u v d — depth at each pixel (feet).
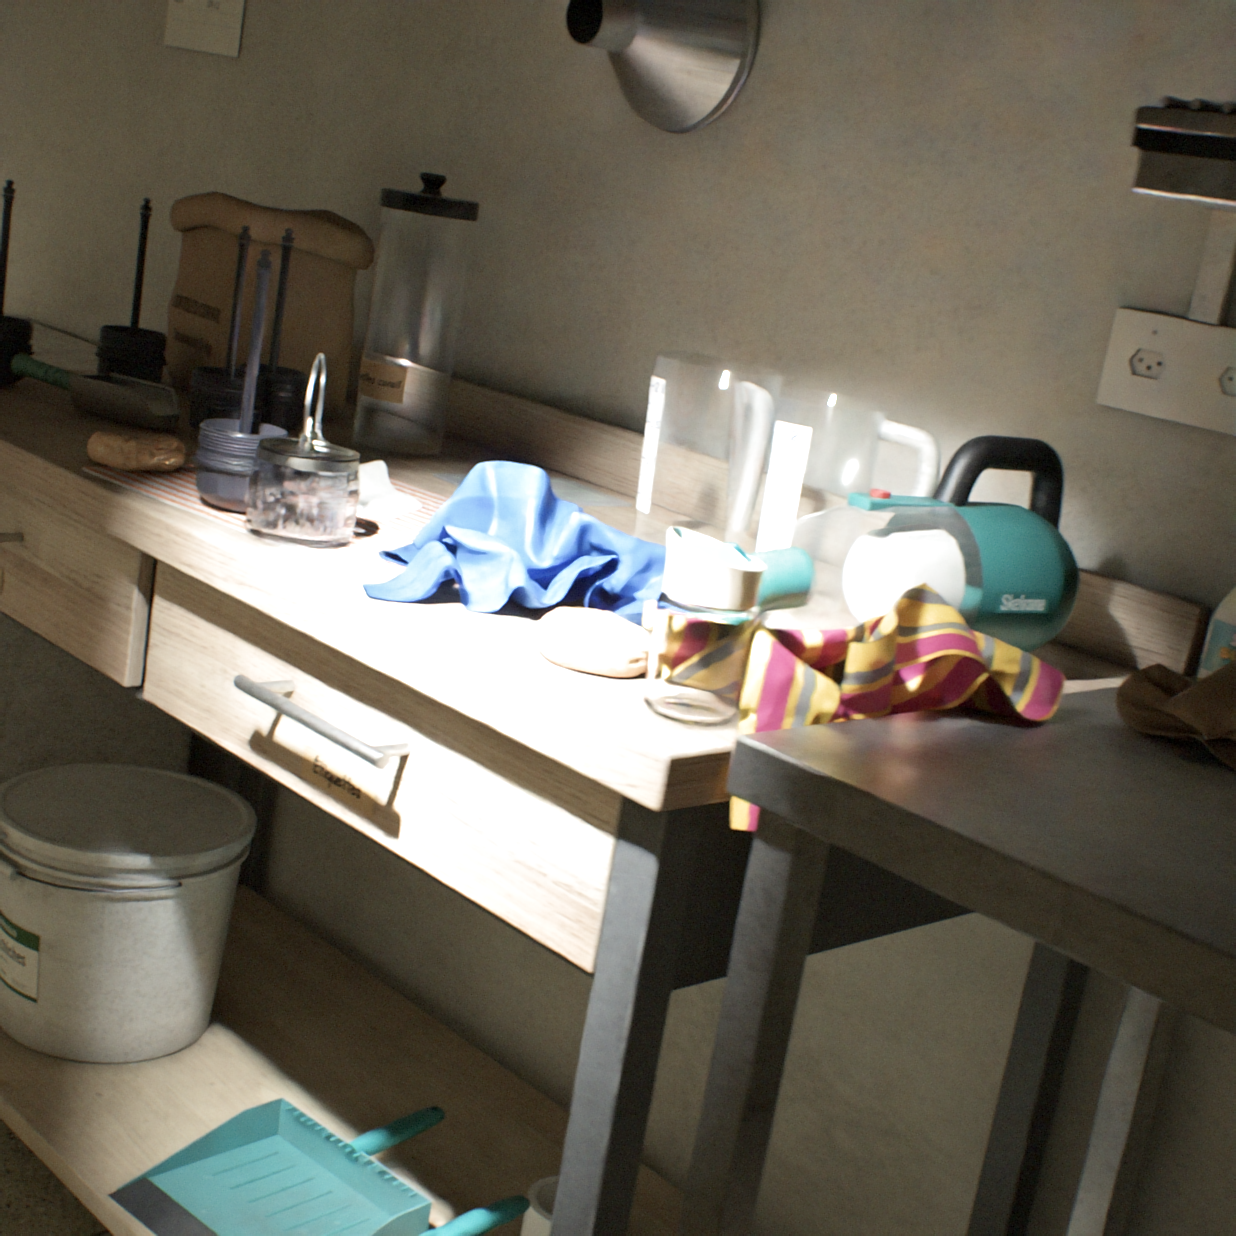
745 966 3.926
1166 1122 5.464
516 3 7.306
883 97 6.033
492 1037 7.722
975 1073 5.953
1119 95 5.415
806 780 3.684
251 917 8.441
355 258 7.265
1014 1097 5.565
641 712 4.097
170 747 8.674
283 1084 7.027
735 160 6.511
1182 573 5.342
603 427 6.919
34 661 8.067
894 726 4.076
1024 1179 5.602
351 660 4.792
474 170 7.539
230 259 7.147
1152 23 5.328
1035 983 5.492
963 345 5.853
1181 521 5.337
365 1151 6.376
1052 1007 5.453
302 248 7.109
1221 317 5.180
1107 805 3.754
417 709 4.599
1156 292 5.359
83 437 6.215
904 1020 6.151
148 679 5.546
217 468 5.281
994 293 5.760
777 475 5.226
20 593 6.124
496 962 7.679
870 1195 6.292
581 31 6.413
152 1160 6.380
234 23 8.740
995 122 5.728
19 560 6.118
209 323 7.254
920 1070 6.113
